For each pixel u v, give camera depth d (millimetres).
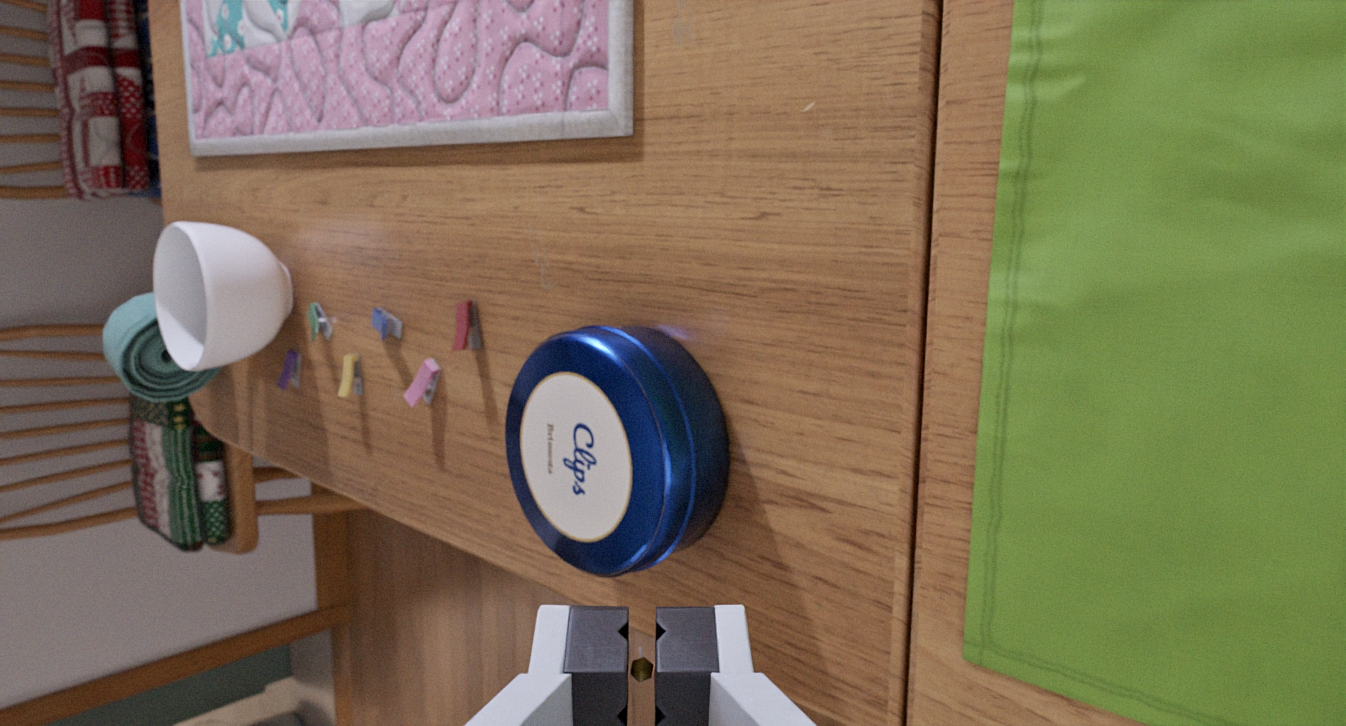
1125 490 301
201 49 745
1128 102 288
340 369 653
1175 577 293
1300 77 257
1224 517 282
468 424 553
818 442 382
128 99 1459
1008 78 312
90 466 1804
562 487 425
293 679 2659
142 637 2030
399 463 612
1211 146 274
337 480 674
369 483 642
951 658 351
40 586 1881
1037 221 311
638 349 404
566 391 416
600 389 401
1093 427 305
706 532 430
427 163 553
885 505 363
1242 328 273
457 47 513
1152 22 281
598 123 444
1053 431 315
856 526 374
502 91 490
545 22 462
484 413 540
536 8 465
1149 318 290
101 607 1966
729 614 153
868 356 361
